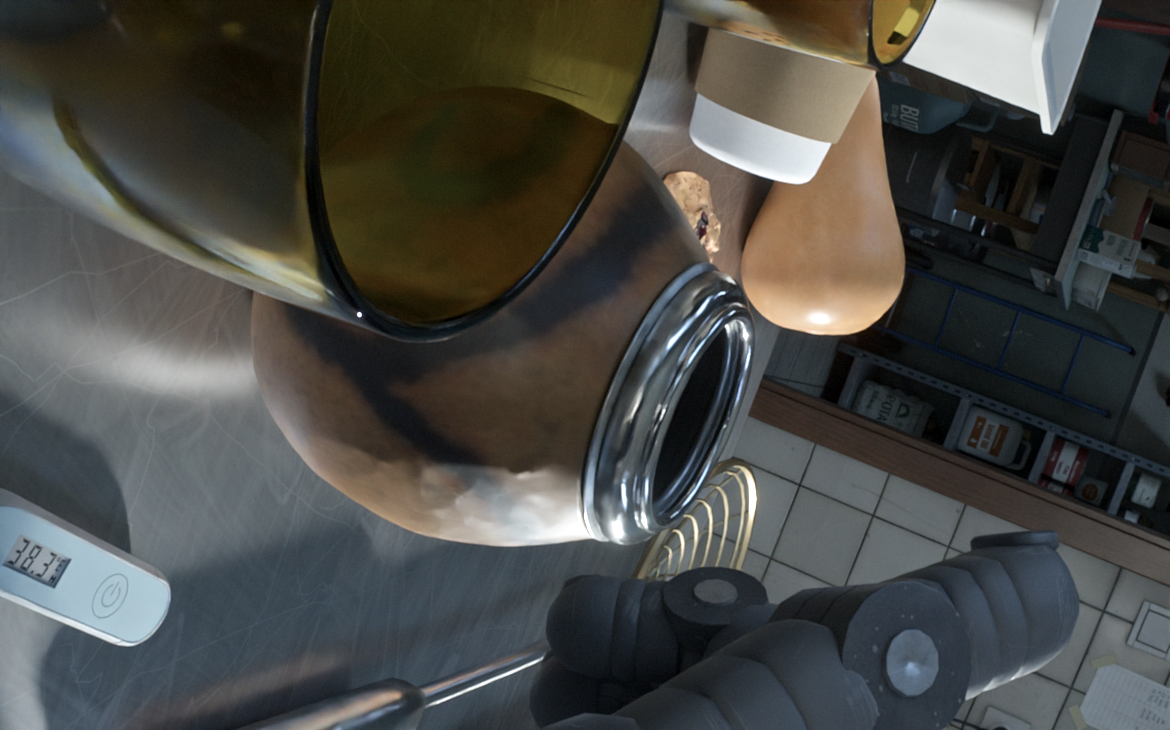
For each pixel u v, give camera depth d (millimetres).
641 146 410
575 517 230
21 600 216
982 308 5485
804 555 2415
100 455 236
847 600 131
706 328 224
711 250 474
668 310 221
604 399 218
